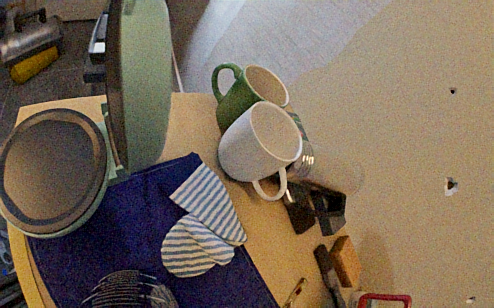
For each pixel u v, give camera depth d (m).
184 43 1.003
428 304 0.153
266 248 0.229
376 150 0.300
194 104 0.272
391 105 0.259
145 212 0.168
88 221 0.129
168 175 0.197
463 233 0.133
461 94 0.136
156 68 0.055
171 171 0.201
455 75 0.137
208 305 0.152
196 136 0.249
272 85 0.268
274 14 0.436
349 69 0.315
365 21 0.251
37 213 0.074
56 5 0.625
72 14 0.808
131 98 0.053
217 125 0.279
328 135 0.389
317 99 0.396
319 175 0.229
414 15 0.163
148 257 0.148
